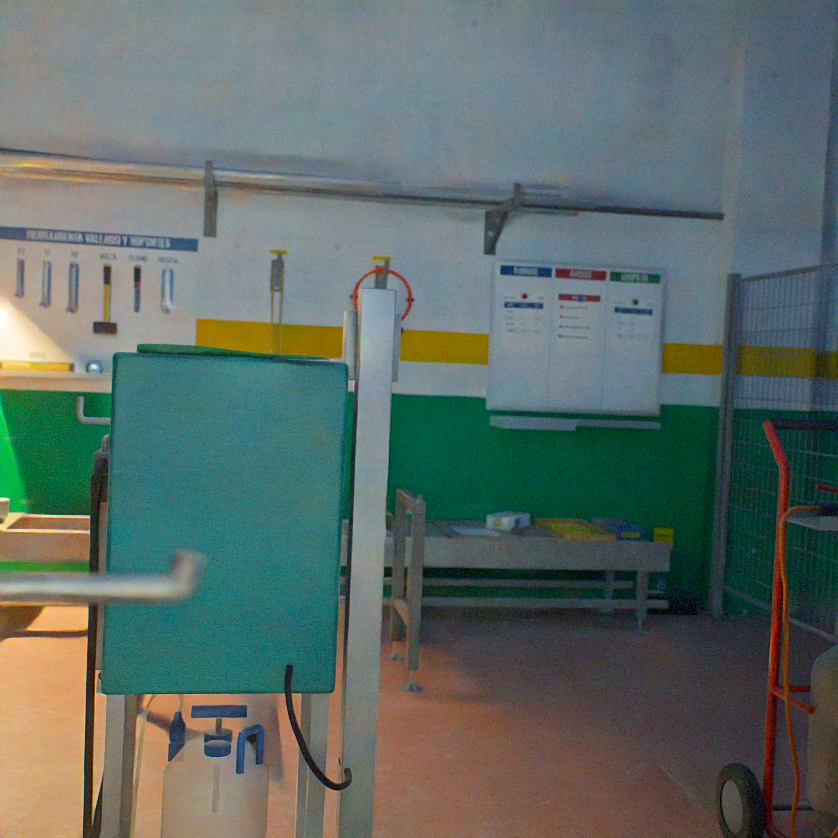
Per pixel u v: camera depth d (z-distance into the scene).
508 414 5.435
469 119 5.335
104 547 3.765
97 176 4.864
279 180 4.739
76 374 4.979
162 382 1.877
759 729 3.699
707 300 5.566
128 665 1.891
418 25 5.275
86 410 5.123
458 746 3.387
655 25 5.455
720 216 5.291
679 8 5.469
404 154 5.294
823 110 5.442
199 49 5.124
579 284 5.443
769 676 2.688
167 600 0.647
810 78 5.423
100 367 5.044
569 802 2.987
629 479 5.548
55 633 4.548
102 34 5.055
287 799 2.921
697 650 4.738
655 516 5.579
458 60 5.313
